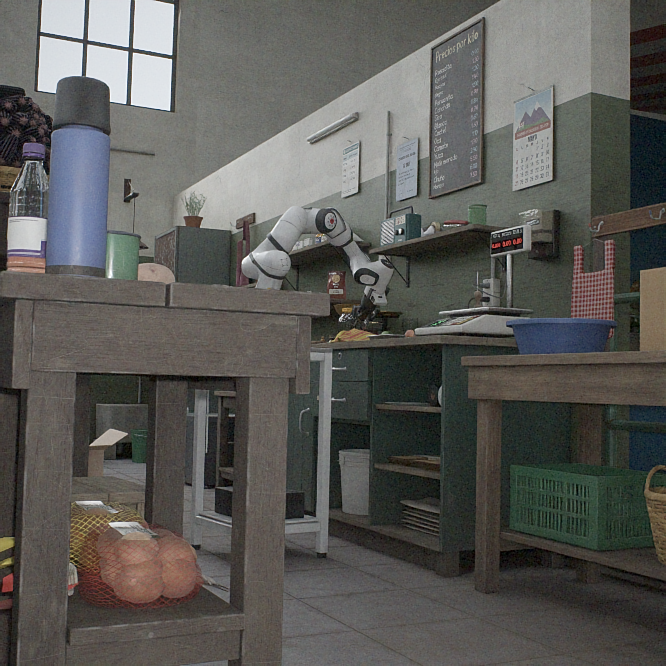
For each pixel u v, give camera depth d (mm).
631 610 2831
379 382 3784
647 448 4314
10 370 1133
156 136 8585
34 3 8146
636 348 4613
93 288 1153
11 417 1588
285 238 3727
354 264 4158
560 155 3677
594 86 3542
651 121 6123
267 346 1267
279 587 1283
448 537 3275
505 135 4013
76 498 1782
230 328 1245
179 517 1711
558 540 2877
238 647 1261
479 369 3069
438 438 3898
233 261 7066
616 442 3438
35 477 1146
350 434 4297
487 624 2627
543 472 2933
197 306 1206
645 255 6043
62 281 1136
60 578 1153
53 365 1140
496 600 2930
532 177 3811
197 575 1345
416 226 4450
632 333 4606
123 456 8167
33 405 1149
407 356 3849
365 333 4005
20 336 1124
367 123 5185
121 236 1306
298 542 3929
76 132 1180
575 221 3578
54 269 1172
